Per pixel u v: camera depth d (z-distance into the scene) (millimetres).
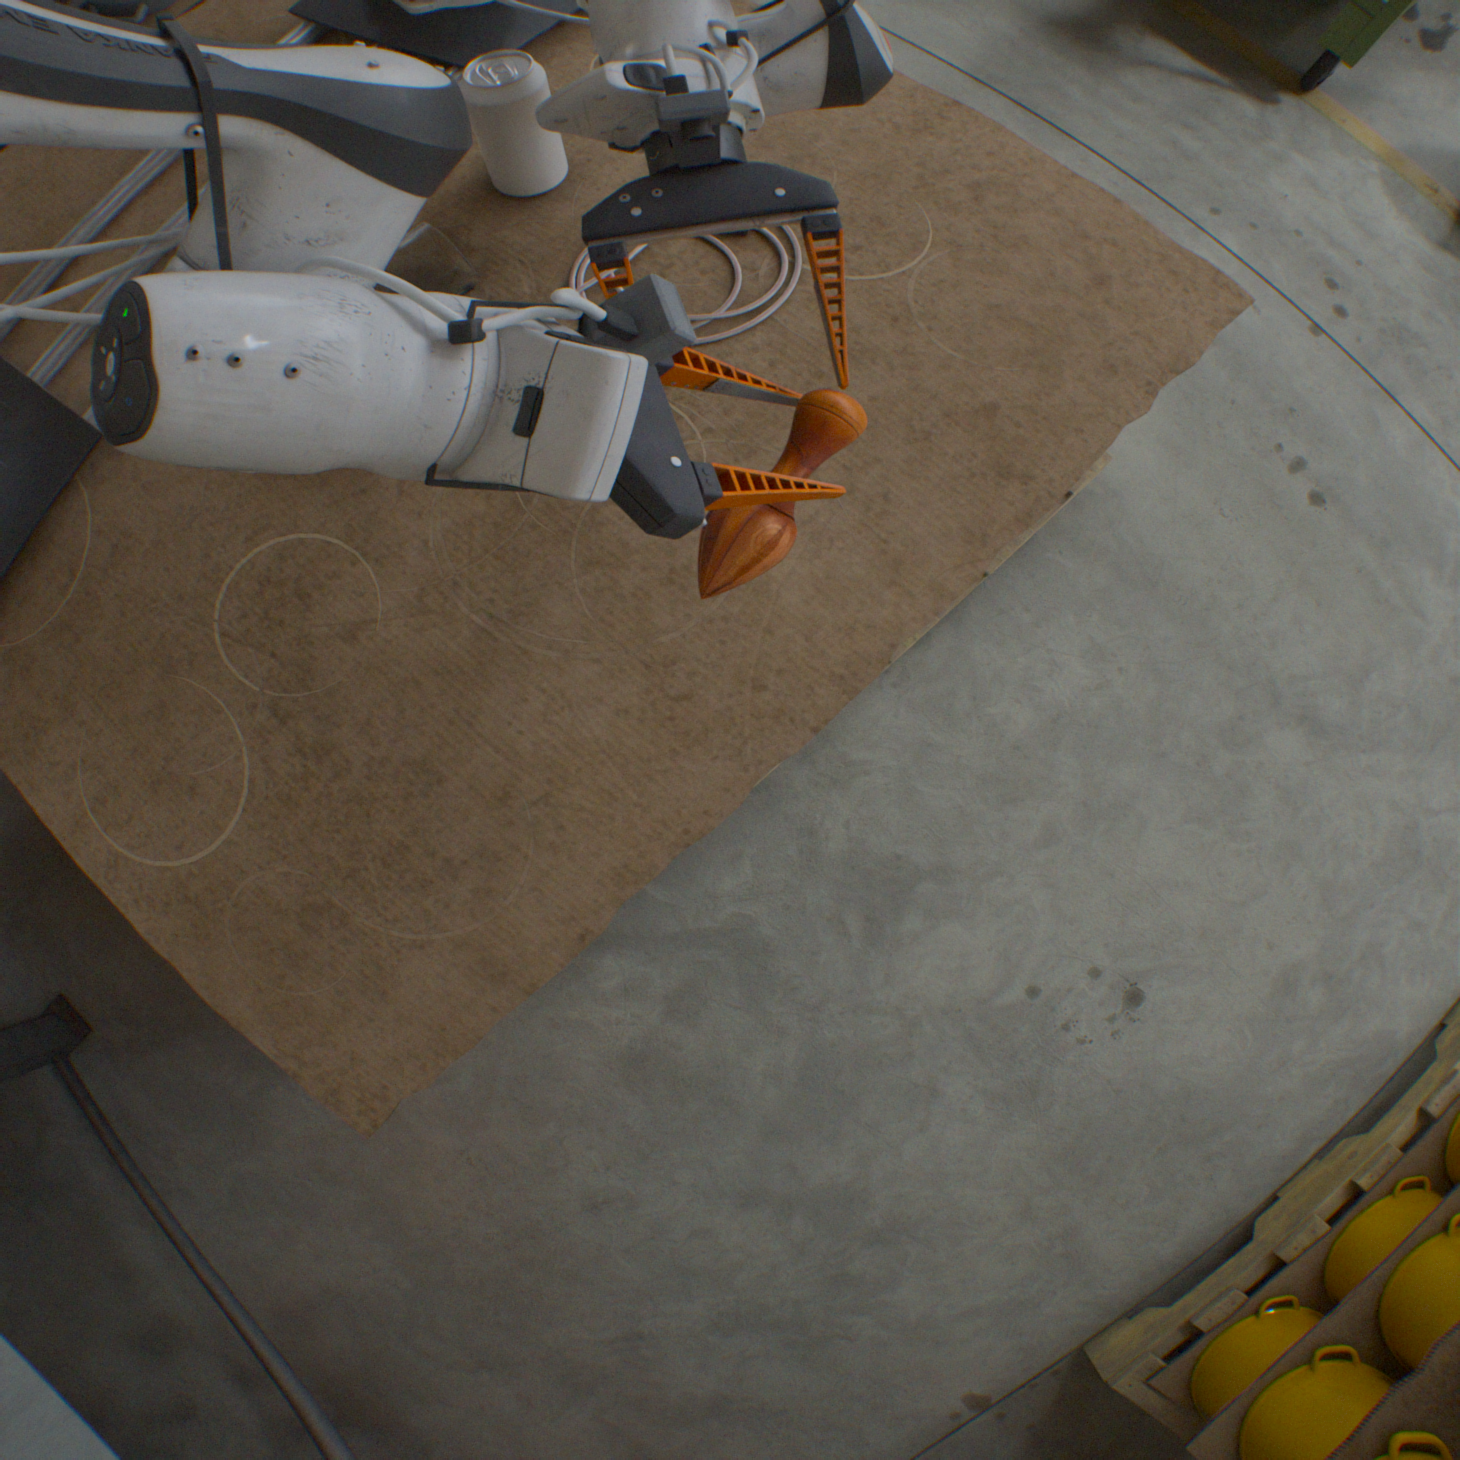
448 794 692
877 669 706
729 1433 1249
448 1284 1278
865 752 1381
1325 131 1534
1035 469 724
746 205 488
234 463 313
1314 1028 1344
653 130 470
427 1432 1237
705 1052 1333
